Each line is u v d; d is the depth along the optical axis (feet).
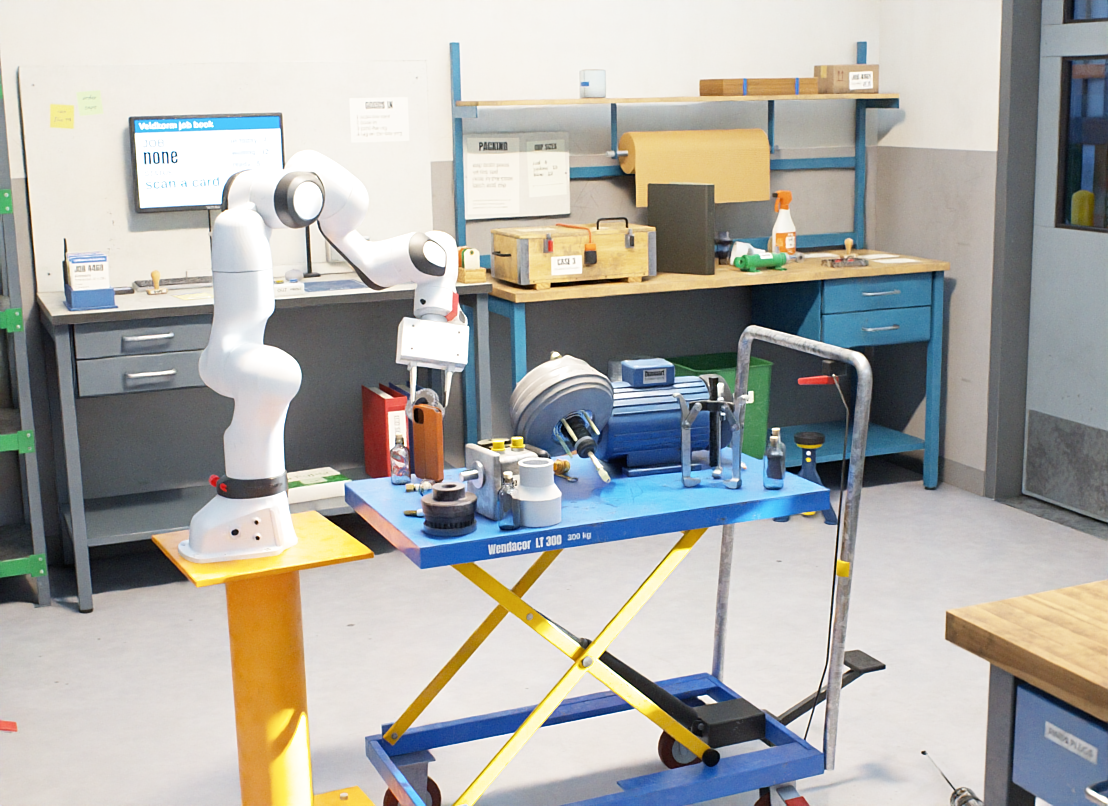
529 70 17.956
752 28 19.056
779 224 18.479
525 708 10.849
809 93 18.540
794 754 10.011
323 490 16.460
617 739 11.953
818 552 16.680
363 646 14.076
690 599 15.220
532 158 18.091
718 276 17.444
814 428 20.064
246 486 9.264
